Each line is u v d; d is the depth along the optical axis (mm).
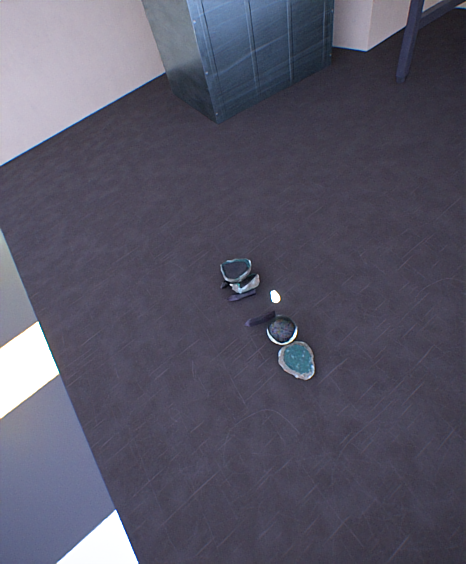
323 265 889
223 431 694
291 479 613
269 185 1146
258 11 1257
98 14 1677
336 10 1573
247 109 1517
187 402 750
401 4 1543
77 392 832
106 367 857
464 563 493
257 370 757
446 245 836
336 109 1340
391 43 1582
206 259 1004
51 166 1646
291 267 910
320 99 1418
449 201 919
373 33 1541
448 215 891
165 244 1088
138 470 686
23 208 1459
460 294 750
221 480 639
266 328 816
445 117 1146
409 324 737
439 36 1515
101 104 1938
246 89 1452
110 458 714
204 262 998
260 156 1264
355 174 1077
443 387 645
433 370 668
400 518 544
